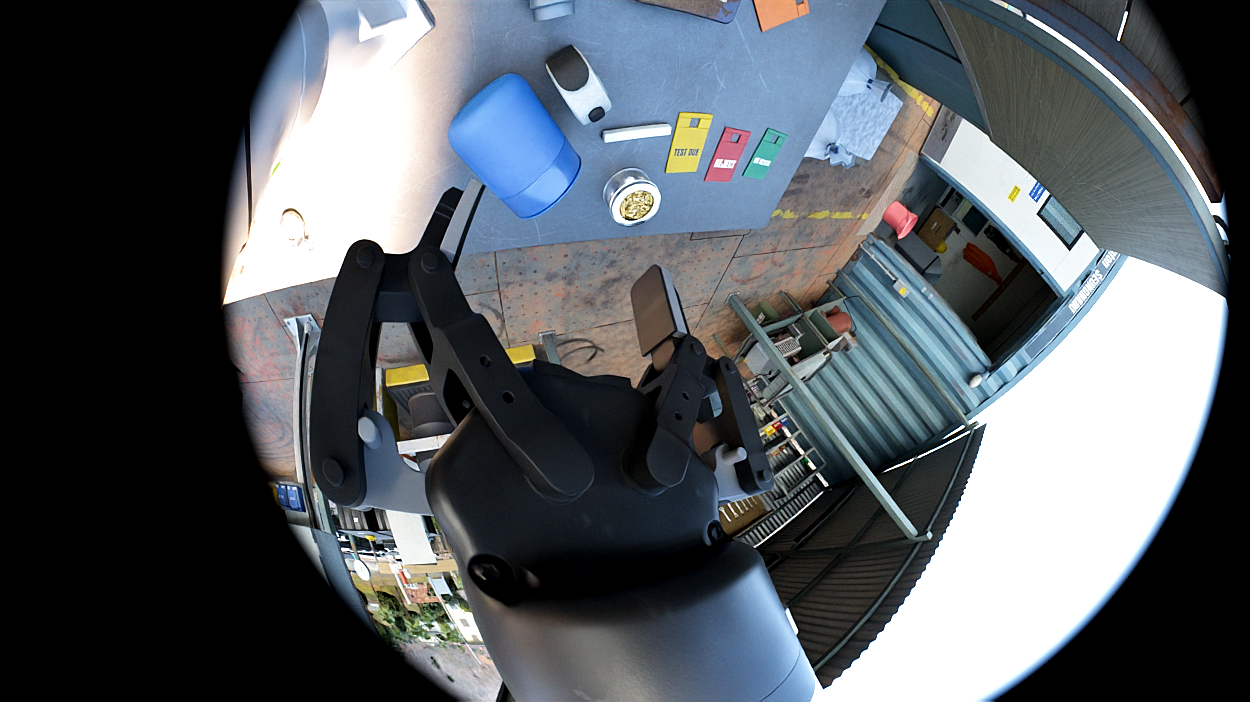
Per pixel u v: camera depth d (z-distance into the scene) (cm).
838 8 34.9
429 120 19.7
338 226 16.6
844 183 239.3
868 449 368.5
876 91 101.2
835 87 47.3
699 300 244.4
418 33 12.4
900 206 319.1
